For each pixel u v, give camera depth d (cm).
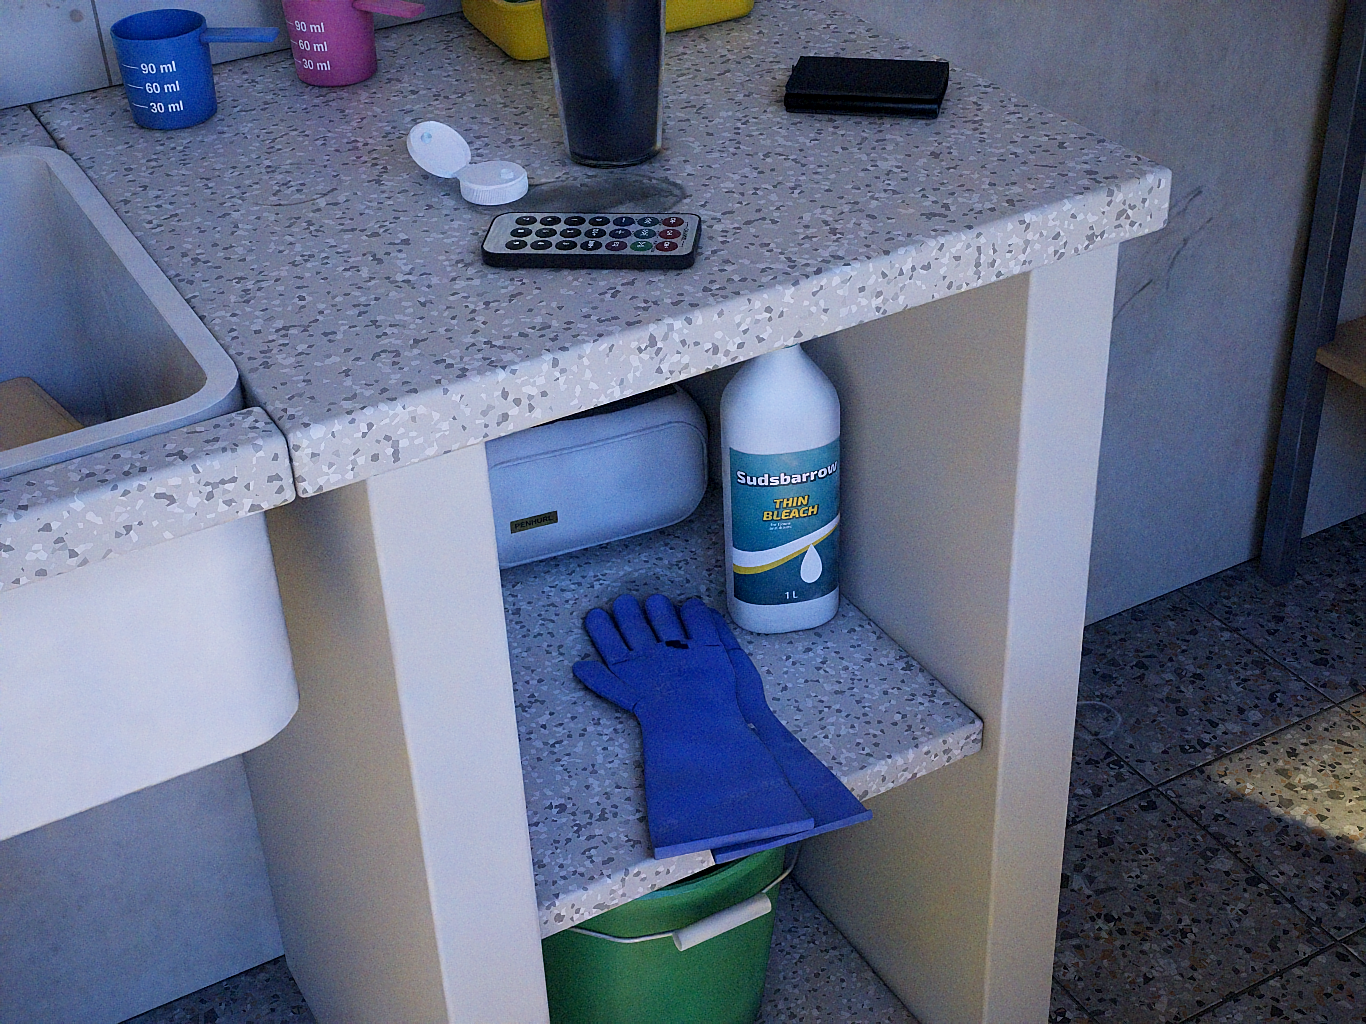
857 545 150.1
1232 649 215.7
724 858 129.4
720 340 105.3
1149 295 199.7
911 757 138.6
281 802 156.4
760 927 157.5
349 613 114.7
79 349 132.4
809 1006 168.4
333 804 137.1
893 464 141.3
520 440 153.7
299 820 151.5
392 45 140.4
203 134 127.6
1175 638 217.8
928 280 110.9
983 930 151.1
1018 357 123.1
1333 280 203.7
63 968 170.7
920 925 160.7
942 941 158.0
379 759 119.5
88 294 125.3
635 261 107.8
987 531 132.7
